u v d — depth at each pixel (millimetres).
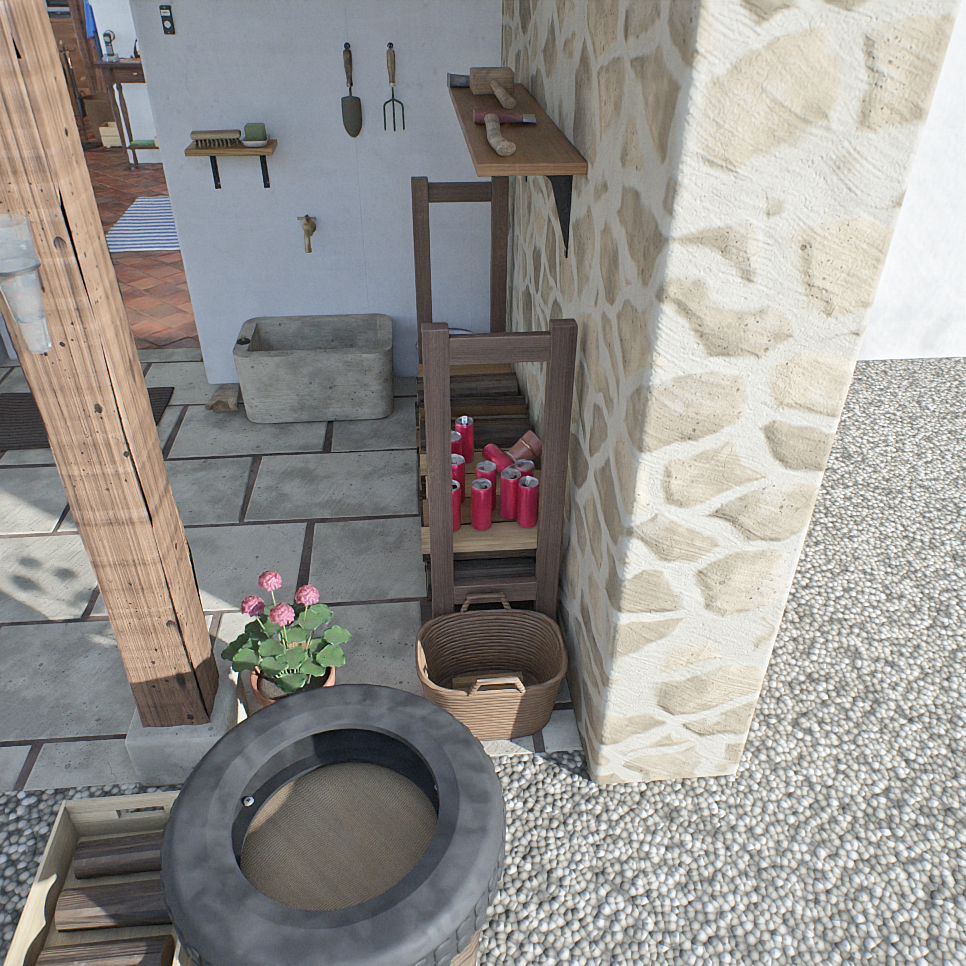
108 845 1641
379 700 1479
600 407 1591
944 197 3321
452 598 2045
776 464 1390
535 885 1663
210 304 3289
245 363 3022
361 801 1457
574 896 1645
